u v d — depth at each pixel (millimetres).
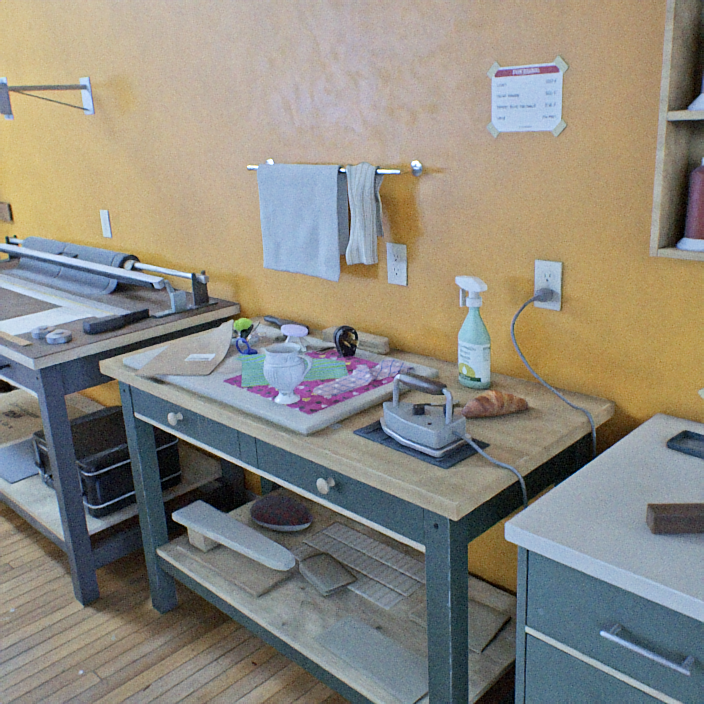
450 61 1807
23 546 2857
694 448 1470
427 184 1949
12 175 3791
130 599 2507
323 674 1849
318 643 1897
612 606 1173
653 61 1478
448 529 1396
